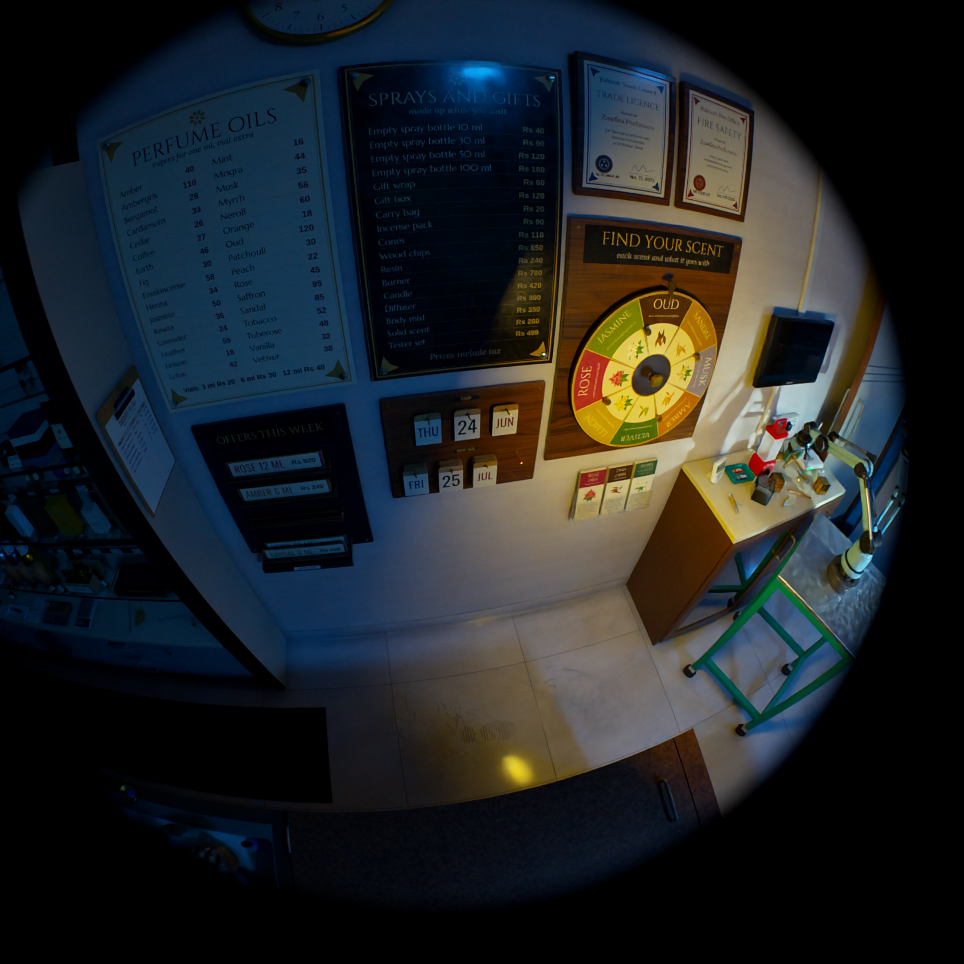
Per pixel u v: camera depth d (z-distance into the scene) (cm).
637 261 93.0
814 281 99.8
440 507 140.1
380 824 62.4
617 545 173.2
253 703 158.5
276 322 92.2
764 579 150.6
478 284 93.4
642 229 87.5
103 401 77.5
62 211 54.9
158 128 57.8
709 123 67.0
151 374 95.8
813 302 105.5
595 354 106.1
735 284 100.2
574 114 70.1
